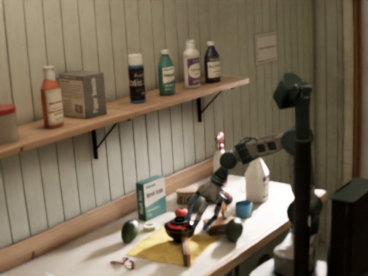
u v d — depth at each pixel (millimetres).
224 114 3212
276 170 3750
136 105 2379
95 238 2422
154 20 2682
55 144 2310
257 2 3360
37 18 2164
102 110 2230
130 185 2678
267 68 3522
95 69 2430
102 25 2432
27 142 1893
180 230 2290
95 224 2501
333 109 4020
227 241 2321
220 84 2752
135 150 2680
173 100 2450
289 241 2095
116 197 2614
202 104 3043
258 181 2669
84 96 2160
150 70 2700
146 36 2652
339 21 3840
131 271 2117
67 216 2395
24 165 2196
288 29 3682
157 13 2693
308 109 1689
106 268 2149
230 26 3168
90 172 2472
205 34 2998
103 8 2424
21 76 2139
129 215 2653
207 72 2786
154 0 2666
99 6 2405
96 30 2411
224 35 3132
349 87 3888
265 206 2659
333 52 3921
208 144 3124
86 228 2461
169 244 2326
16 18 2089
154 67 2720
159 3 2696
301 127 1697
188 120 2965
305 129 1697
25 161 2197
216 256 2197
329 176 4155
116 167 2594
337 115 4011
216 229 2377
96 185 2509
